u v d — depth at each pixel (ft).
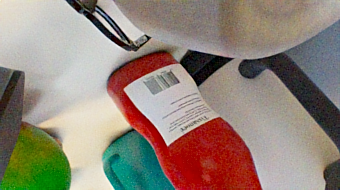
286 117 1.465
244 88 1.496
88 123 1.484
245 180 1.187
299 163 1.414
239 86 1.499
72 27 1.036
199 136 1.212
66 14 0.988
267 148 1.443
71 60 1.138
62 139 1.459
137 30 1.219
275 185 1.434
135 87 1.272
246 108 1.479
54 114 1.300
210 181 1.155
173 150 1.193
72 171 1.729
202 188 1.154
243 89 1.495
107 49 1.201
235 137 1.250
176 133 1.215
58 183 1.040
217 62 1.534
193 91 1.318
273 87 1.510
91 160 1.760
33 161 1.014
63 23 1.005
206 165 1.168
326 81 2.130
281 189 1.425
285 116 1.467
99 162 1.832
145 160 1.684
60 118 1.341
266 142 1.446
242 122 1.476
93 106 1.411
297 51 2.207
